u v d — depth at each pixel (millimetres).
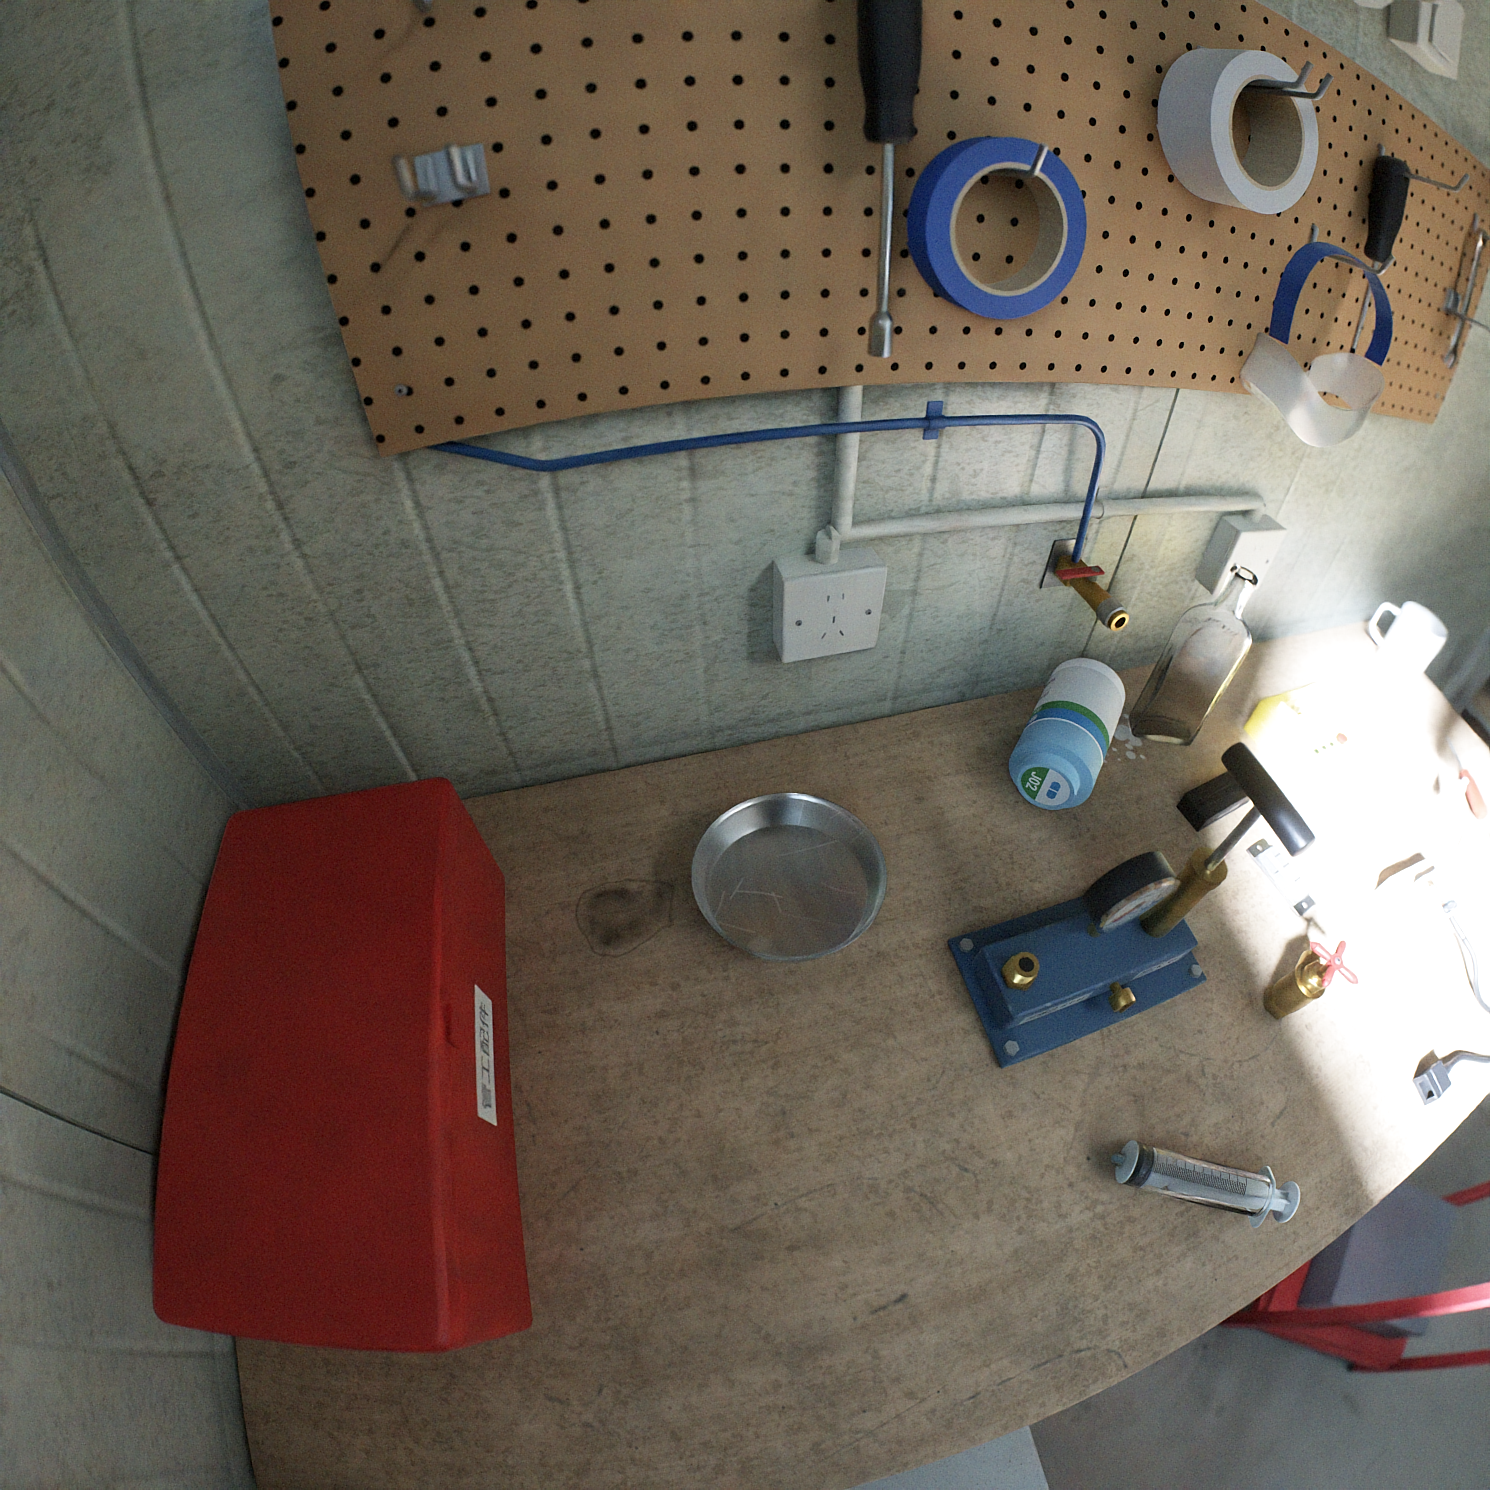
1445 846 519
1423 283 373
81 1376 163
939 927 518
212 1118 288
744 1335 328
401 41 202
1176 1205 354
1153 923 450
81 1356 173
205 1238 242
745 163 292
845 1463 267
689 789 620
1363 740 571
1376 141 270
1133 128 289
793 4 227
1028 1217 366
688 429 433
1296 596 731
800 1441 279
